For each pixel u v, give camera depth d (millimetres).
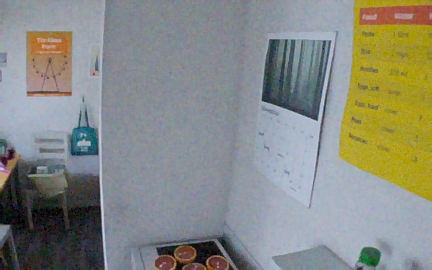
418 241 470
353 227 625
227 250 1229
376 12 547
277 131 901
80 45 3243
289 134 845
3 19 2880
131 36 969
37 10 2988
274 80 904
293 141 828
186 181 1162
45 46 3113
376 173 563
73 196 3623
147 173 1104
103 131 1016
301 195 793
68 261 2660
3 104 3104
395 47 514
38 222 3214
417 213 478
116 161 1056
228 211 1238
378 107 563
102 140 1022
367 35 575
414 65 478
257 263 1007
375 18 551
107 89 987
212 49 1068
